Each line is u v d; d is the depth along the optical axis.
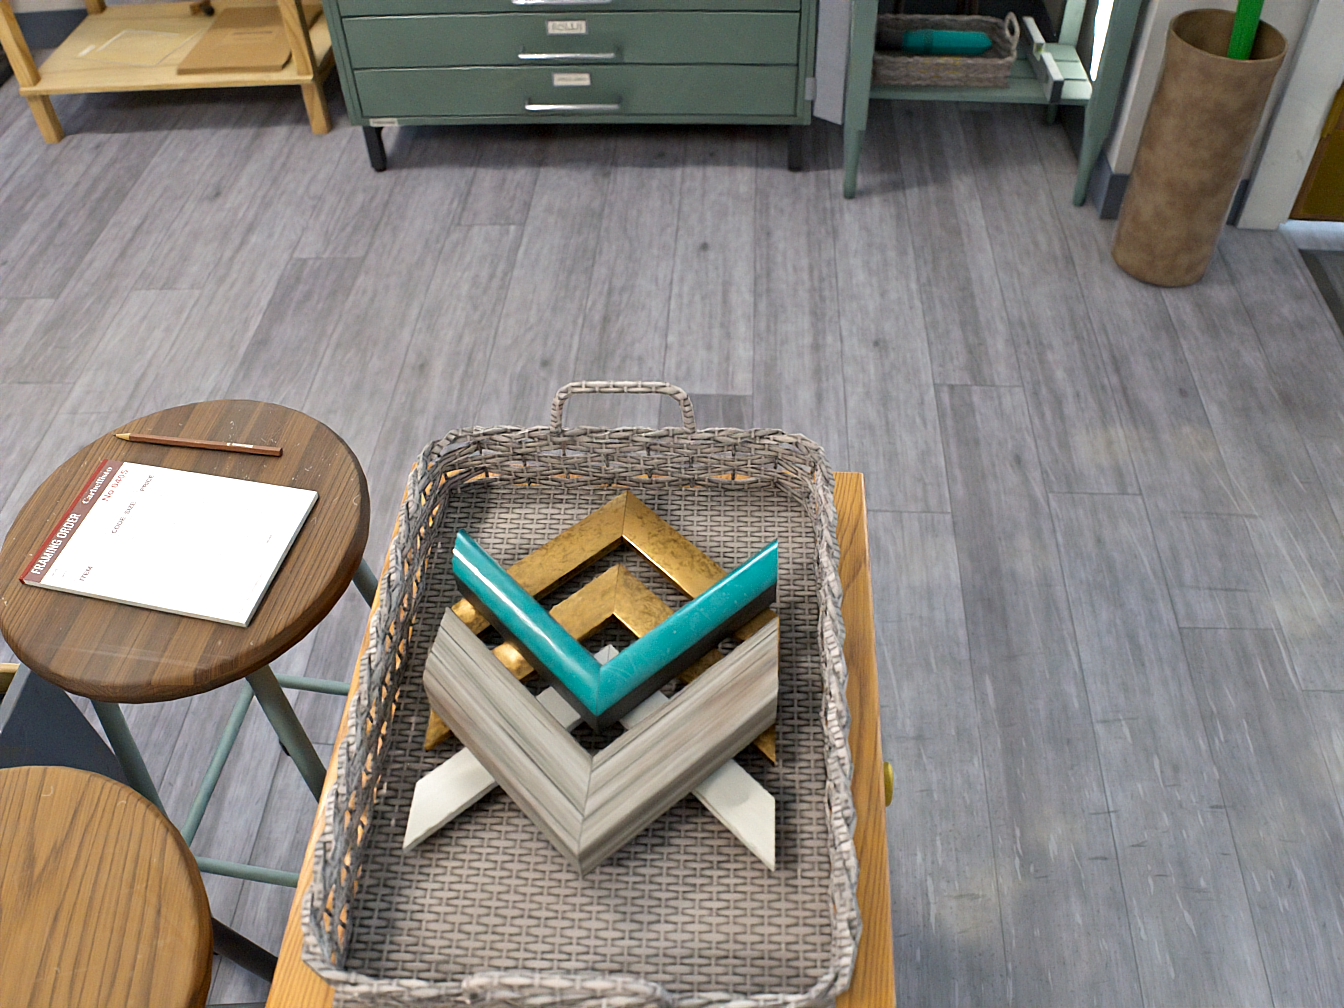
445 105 2.336
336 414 1.977
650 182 2.436
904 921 1.356
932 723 1.540
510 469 0.874
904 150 2.505
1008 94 2.266
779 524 0.853
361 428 1.952
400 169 2.507
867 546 0.846
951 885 1.384
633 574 0.825
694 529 0.852
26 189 2.530
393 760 0.728
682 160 2.493
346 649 1.645
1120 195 2.269
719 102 2.302
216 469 0.987
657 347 2.071
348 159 2.546
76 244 2.366
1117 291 2.156
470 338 2.103
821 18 2.144
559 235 2.314
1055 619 1.648
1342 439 1.879
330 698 1.589
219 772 1.276
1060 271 2.200
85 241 2.372
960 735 1.526
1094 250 2.246
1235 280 2.176
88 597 0.894
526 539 0.850
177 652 0.856
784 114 2.314
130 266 2.301
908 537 1.759
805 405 1.960
